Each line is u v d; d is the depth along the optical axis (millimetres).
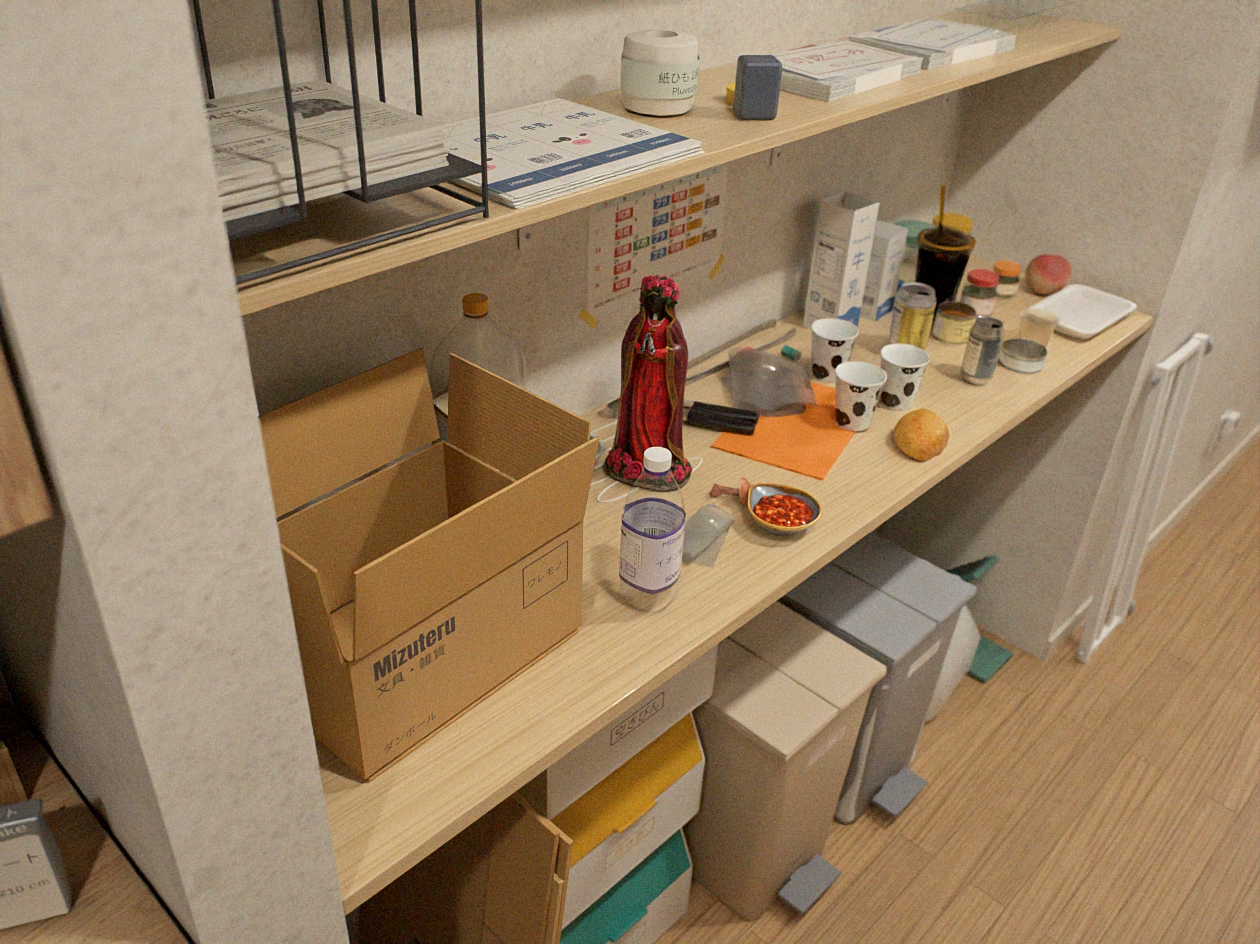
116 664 680
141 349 604
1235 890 2031
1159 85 1898
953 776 2236
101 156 546
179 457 650
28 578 776
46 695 915
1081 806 2183
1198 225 1995
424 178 967
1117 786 2229
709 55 1547
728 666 1796
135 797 805
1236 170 2025
